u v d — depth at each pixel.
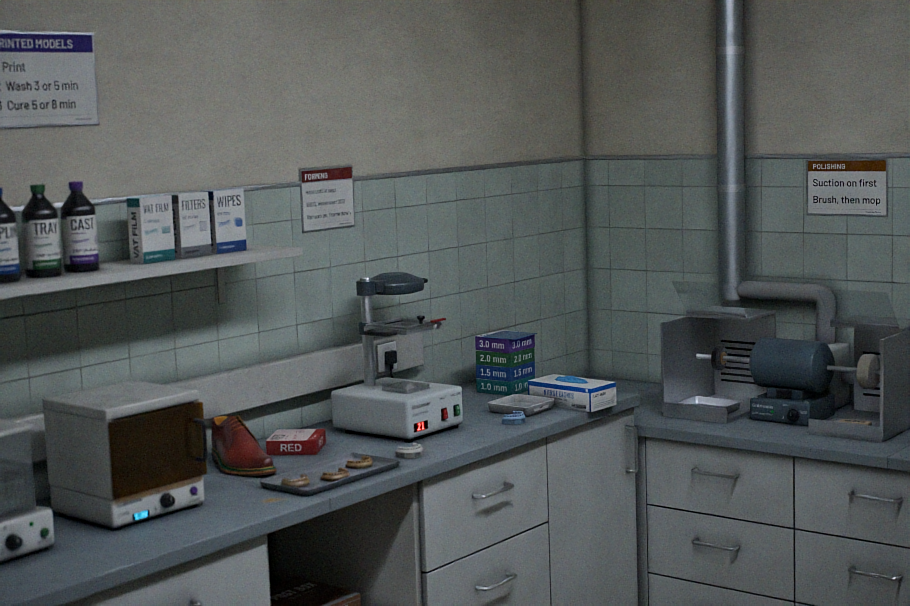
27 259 3.286
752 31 4.762
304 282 4.148
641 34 5.024
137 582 2.997
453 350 4.701
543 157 5.037
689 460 4.423
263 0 3.966
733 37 4.709
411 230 4.503
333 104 4.204
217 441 3.758
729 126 4.749
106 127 3.580
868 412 4.505
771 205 4.796
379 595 3.829
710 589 4.435
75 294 3.532
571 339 5.232
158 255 3.547
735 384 4.808
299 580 3.899
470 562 3.882
